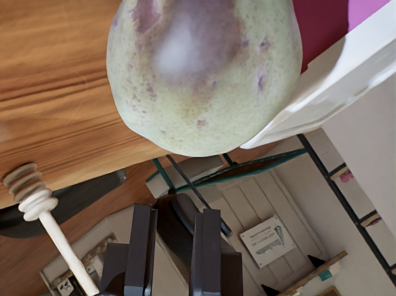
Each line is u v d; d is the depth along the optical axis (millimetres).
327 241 7752
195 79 303
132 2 313
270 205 7548
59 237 491
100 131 522
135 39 308
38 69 372
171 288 6097
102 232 6108
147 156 667
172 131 320
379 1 404
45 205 487
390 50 446
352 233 7593
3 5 299
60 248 491
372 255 7539
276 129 470
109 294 244
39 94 401
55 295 6519
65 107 441
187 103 309
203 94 306
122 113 328
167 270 6156
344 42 410
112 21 336
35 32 335
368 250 7548
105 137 542
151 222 268
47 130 459
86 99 449
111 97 471
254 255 7046
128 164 654
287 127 487
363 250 7575
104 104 475
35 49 350
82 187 2303
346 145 3799
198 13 299
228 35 302
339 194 4376
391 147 3685
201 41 300
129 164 656
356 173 3806
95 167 601
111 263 263
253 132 326
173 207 2209
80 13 343
